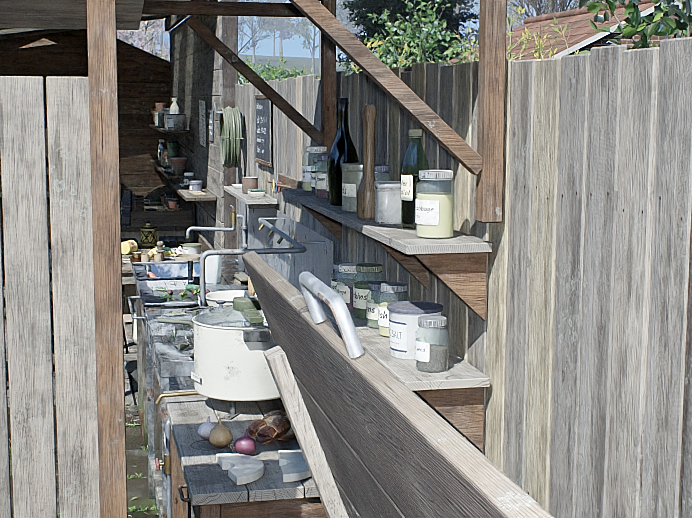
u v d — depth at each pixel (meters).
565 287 2.194
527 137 2.358
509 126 2.469
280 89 5.300
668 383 1.813
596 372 2.069
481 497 0.589
